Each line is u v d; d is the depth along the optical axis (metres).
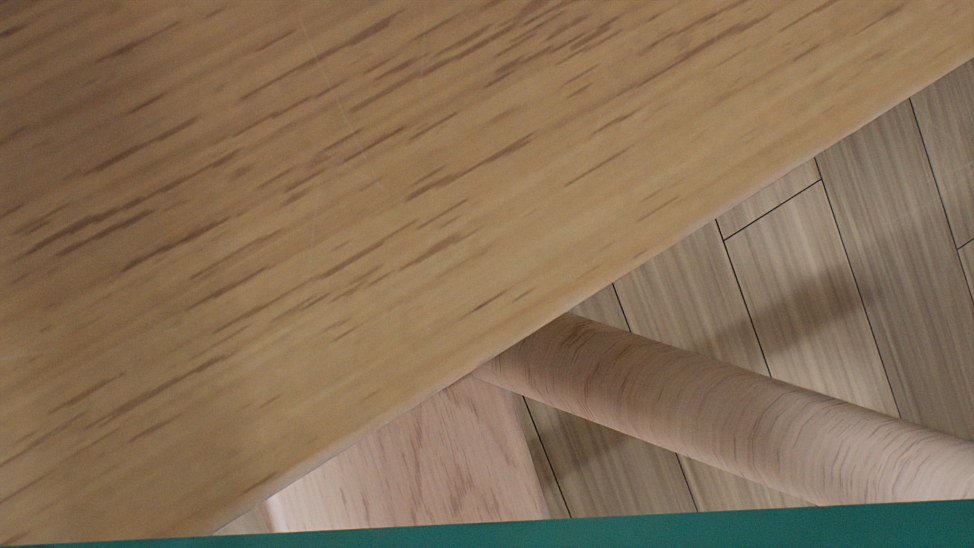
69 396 0.316
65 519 0.318
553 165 0.347
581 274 0.353
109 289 0.316
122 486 0.321
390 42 0.331
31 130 0.307
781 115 0.366
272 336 0.329
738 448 0.771
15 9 0.304
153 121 0.316
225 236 0.323
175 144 0.318
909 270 1.375
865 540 0.124
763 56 0.363
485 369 0.853
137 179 0.316
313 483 0.838
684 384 0.790
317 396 0.334
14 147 0.307
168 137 0.317
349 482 0.845
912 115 1.359
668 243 0.360
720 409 0.777
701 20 0.356
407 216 0.337
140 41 0.313
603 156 0.351
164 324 0.321
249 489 0.331
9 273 0.309
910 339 1.384
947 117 1.372
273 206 0.326
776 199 1.320
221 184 0.322
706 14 0.357
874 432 0.742
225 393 0.327
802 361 1.347
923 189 1.371
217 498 0.329
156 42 0.314
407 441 0.854
